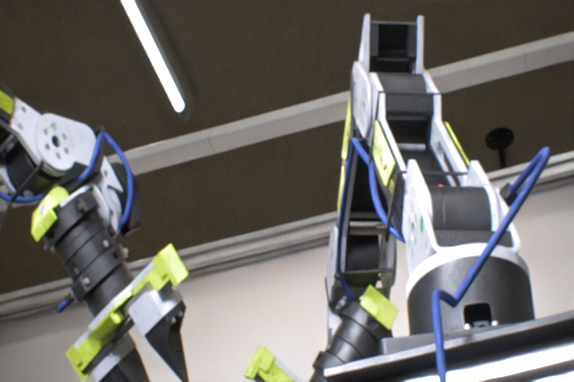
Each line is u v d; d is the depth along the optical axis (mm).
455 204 975
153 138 3794
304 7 3436
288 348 2127
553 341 826
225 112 3727
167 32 3478
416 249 978
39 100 3647
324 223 2185
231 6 3420
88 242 1360
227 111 3724
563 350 821
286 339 2136
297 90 3674
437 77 1952
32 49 3496
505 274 908
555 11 3488
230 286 2214
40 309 2298
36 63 3537
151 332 1347
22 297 2303
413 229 1001
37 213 1374
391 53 1291
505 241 939
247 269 2219
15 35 3453
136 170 2077
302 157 3892
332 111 1997
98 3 3385
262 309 2175
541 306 2024
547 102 3762
